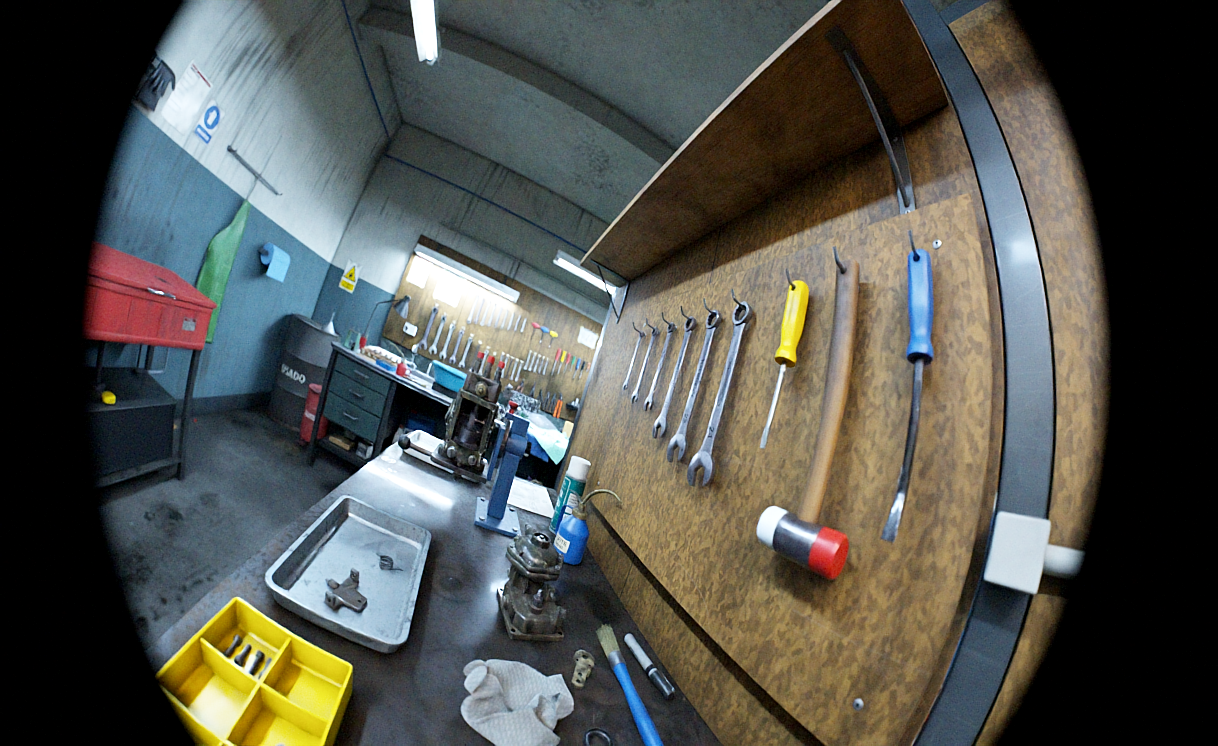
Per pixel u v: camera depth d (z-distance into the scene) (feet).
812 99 1.044
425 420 9.641
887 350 0.771
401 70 6.809
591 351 11.661
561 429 10.657
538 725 0.688
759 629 0.863
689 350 1.990
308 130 4.906
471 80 7.018
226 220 3.387
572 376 11.388
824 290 1.100
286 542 0.859
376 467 2.103
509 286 10.661
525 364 10.807
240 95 2.480
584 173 9.779
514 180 10.862
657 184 2.159
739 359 1.515
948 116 0.601
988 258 0.486
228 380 4.541
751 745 0.701
